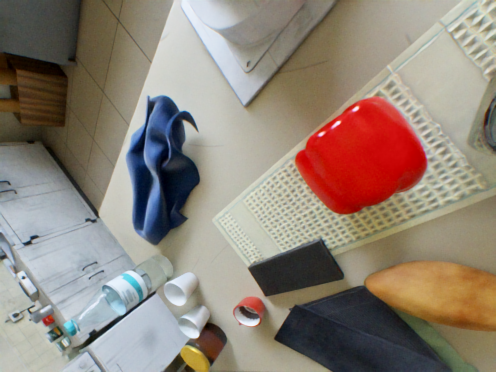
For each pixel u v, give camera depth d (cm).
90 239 175.6
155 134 35.9
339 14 20.4
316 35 21.9
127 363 145.6
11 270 188.1
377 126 17.9
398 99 20.3
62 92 148.4
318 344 37.2
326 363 37.9
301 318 36.9
